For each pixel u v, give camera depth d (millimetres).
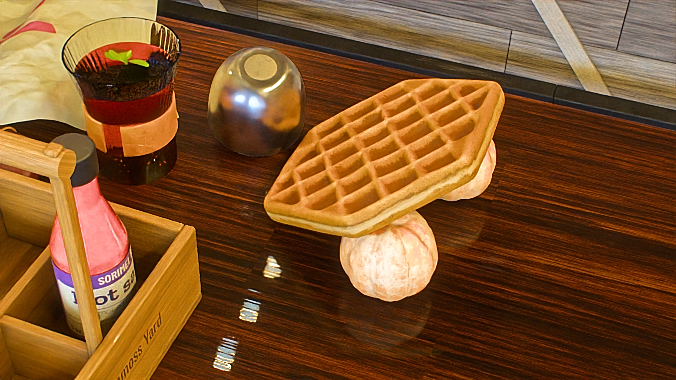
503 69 2245
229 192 772
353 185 701
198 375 644
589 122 848
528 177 794
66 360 596
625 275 719
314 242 735
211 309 685
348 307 689
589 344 671
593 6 2073
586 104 2013
